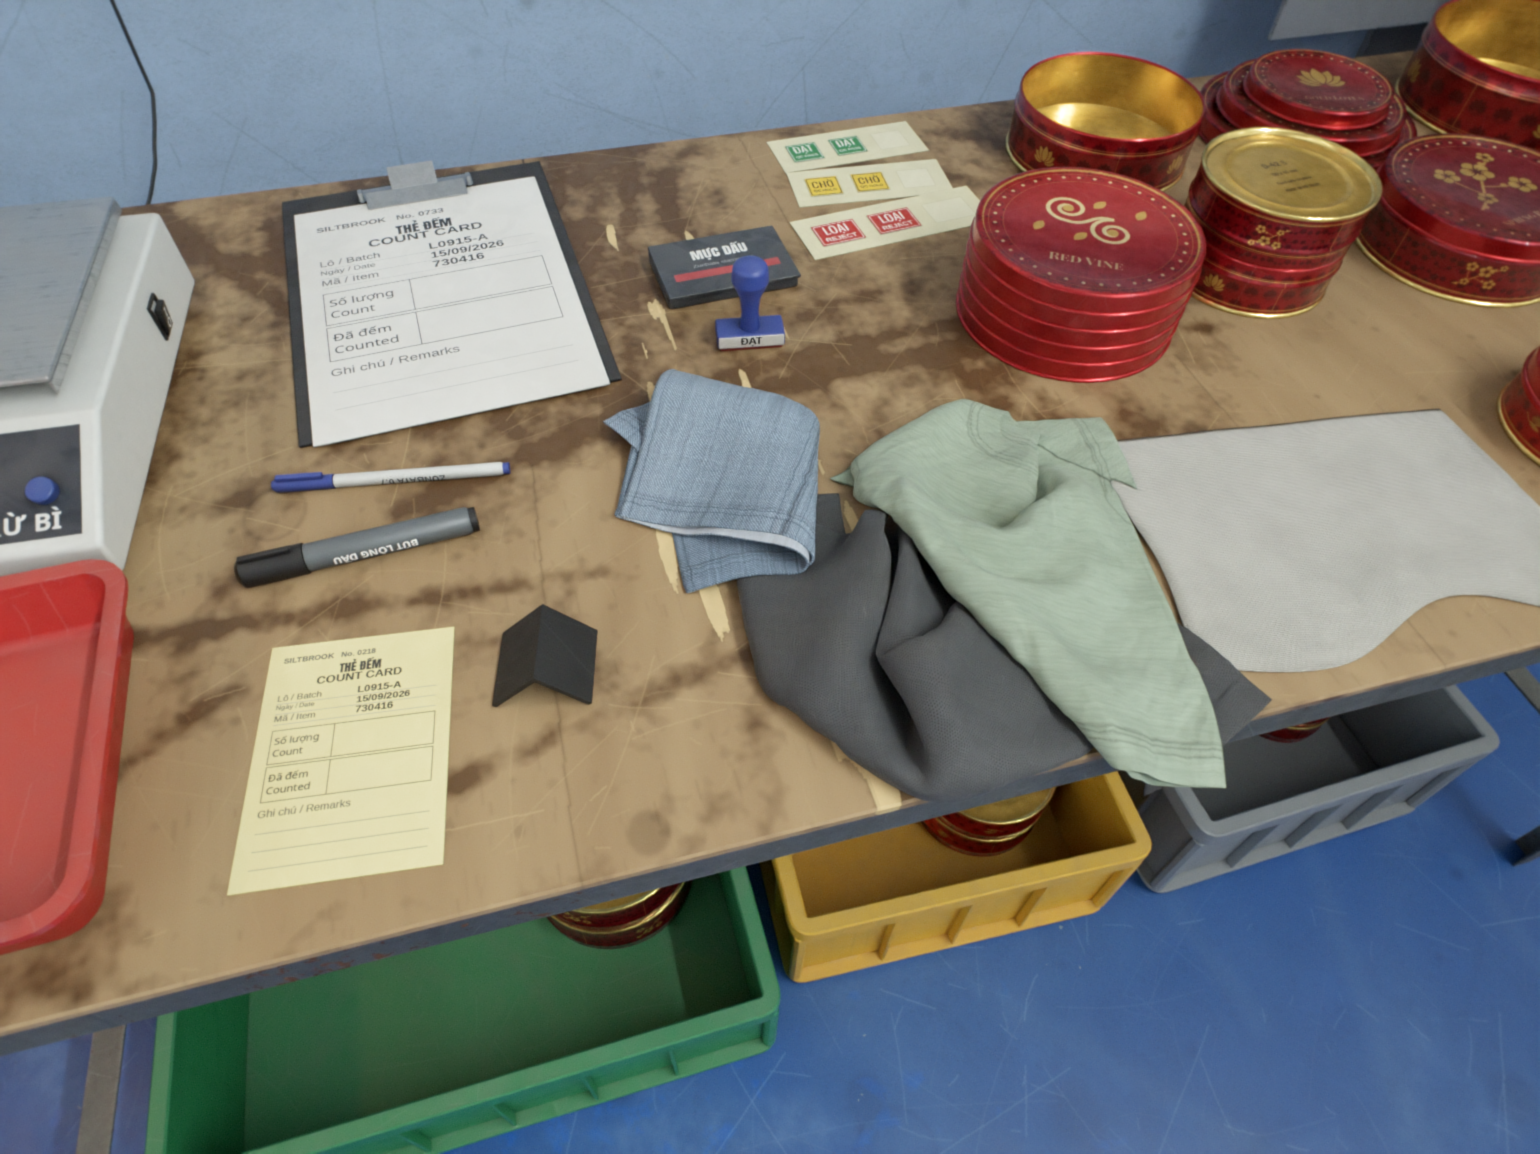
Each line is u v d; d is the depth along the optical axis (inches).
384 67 41.66
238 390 27.63
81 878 17.15
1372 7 46.95
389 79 42.08
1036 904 44.37
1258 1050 44.44
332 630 22.61
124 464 23.69
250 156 43.04
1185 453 26.48
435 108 43.51
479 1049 43.40
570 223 33.04
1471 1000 45.93
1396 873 49.70
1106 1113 42.76
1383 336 29.93
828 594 22.00
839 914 40.17
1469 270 30.24
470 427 26.84
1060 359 27.89
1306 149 30.21
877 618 21.71
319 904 18.68
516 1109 41.38
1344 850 50.42
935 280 31.36
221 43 39.38
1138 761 20.15
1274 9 50.63
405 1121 35.65
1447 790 52.61
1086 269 26.83
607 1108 42.59
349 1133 35.39
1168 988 46.05
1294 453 26.53
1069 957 46.87
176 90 40.27
